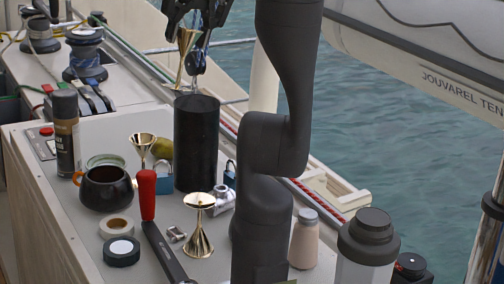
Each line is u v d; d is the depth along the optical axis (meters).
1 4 3.214
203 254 1.167
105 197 1.262
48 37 2.299
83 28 2.040
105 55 2.336
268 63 1.844
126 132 1.631
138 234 1.223
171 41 1.092
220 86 5.143
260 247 0.958
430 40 2.143
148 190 1.192
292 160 0.887
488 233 0.884
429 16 2.168
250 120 0.903
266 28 0.816
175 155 1.345
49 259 1.377
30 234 1.562
